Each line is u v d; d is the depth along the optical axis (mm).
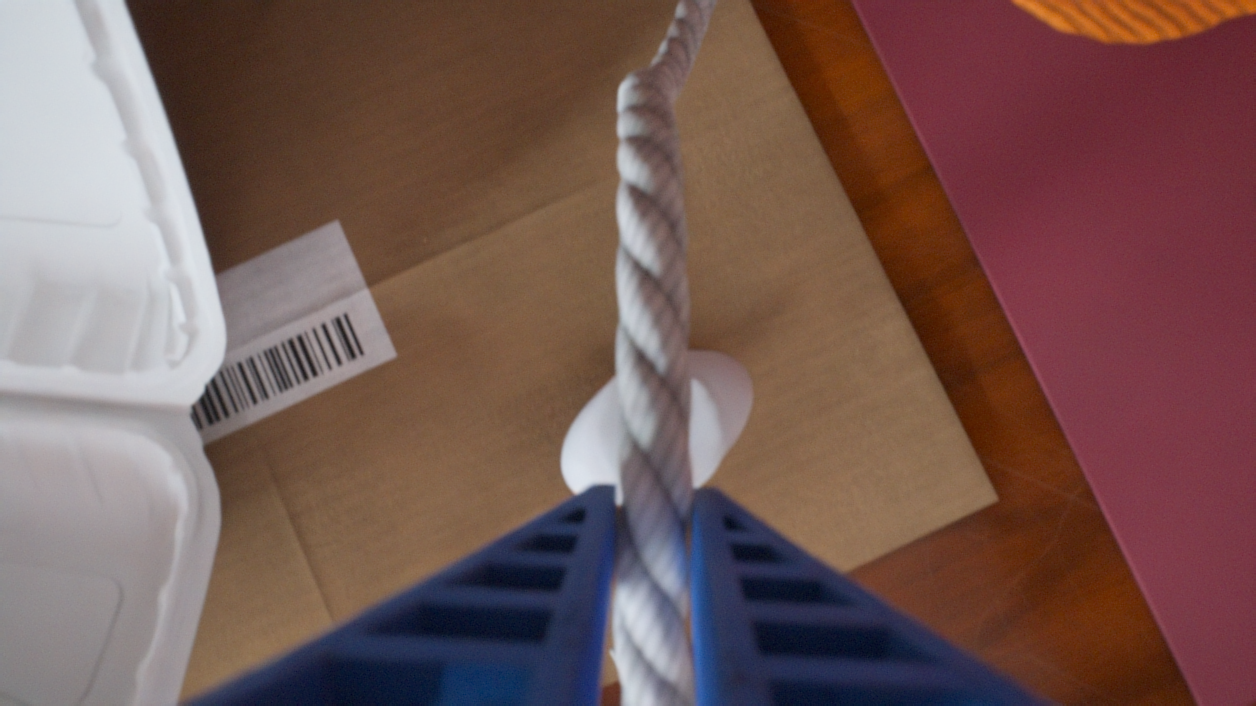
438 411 290
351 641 74
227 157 300
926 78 299
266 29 304
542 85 301
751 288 292
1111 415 287
